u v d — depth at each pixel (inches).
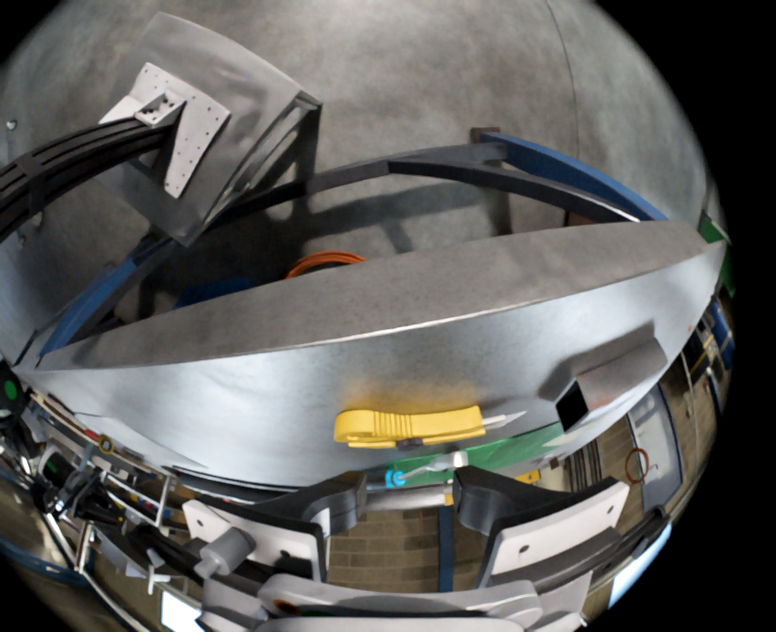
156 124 11.44
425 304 6.93
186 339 9.56
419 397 6.36
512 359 5.10
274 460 12.74
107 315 59.19
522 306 3.97
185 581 62.75
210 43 9.37
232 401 7.28
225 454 13.43
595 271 5.18
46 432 6.99
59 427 72.61
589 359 5.14
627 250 4.89
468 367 5.33
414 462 11.52
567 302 3.75
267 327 8.41
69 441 42.84
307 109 22.99
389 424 6.93
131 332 12.26
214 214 24.83
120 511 7.84
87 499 6.40
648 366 3.82
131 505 90.36
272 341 5.45
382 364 5.34
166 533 75.39
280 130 24.84
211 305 10.86
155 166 15.69
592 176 9.78
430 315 4.58
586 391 5.14
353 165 25.73
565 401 6.89
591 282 3.49
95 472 9.12
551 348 4.78
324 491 3.46
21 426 5.23
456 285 7.05
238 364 5.73
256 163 27.79
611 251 5.30
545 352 4.89
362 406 6.82
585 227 6.69
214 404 7.66
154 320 12.10
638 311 3.54
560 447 15.63
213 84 11.88
